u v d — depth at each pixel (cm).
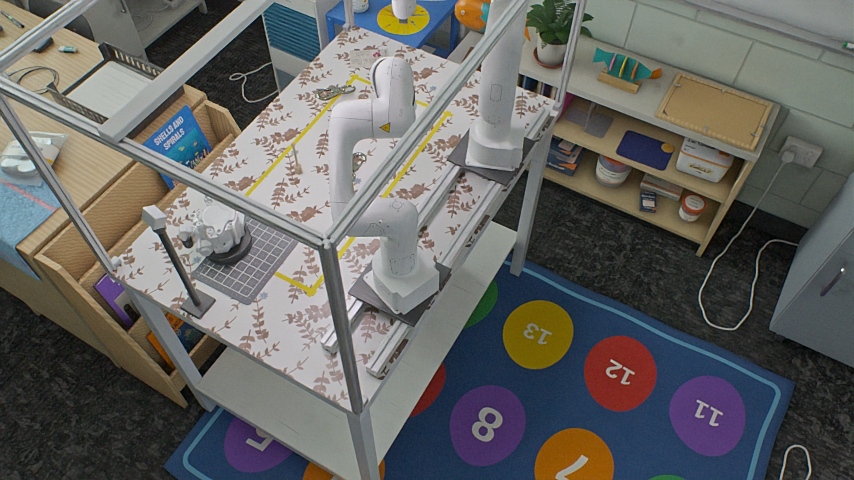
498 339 256.9
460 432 237.0
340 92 203.7
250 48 352.0
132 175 211.8
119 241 207.0
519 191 297.3
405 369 225.9
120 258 172.6
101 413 242.9
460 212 179.6
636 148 265.9
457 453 232.9
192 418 241.5
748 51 233.2
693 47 242.7
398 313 158.5
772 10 218.0
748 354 252.9
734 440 234.0
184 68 117.3
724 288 268.8
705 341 255.0
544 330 258.7
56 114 113.7
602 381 247.0
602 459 231.3
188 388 247.8
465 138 189.4
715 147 233.2
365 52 215.3
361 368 155.1
